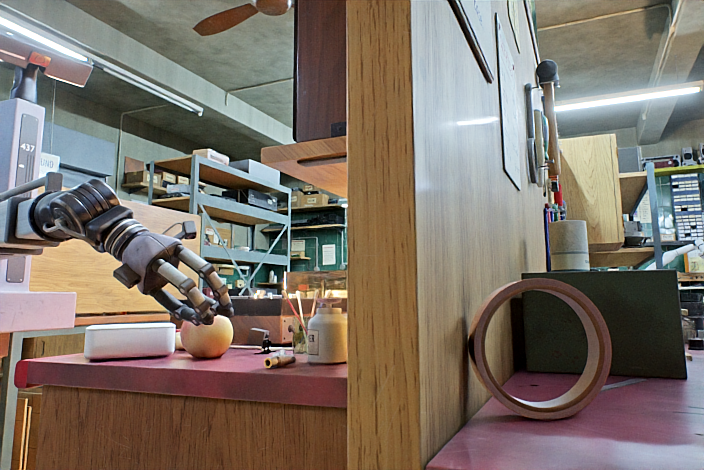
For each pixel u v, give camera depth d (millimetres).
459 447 272
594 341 346
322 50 678
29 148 1356
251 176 3982
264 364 672
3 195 968
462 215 367
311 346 718
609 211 1921
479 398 379
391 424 254
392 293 263
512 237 618
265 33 4097
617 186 1921
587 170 1970
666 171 5984
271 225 8359
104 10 3751
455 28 388
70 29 3642
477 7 451
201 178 4022
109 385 725
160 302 728
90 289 2473
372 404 259
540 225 1048
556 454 258
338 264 7788
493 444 277
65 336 4206
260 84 5065
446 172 331
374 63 285
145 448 698
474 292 387
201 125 6234
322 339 710
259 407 637
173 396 691
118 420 723
